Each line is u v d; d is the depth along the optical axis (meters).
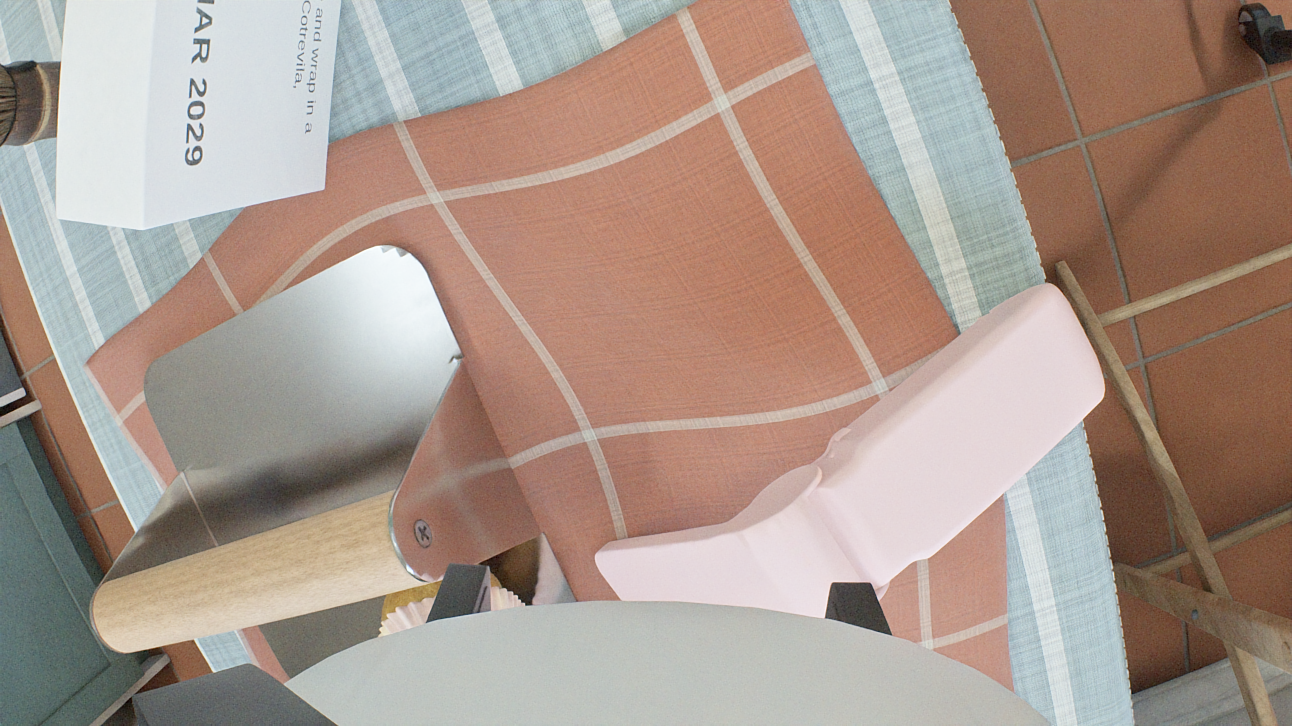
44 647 1.314
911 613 0.280
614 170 0.259
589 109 0.254
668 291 0.266
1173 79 0.958
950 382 0.220
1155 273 1.034
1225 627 0.587
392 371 0.288
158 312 0.308
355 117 0.272
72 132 0.192
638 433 0.281
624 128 0.254
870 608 0.085
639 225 0.262
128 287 0.310
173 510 0.312
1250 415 1.050
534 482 0.294
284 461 0.309
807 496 0.218
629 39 0.245
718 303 0.264
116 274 0.309
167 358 0.309
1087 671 0.274
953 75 0.232
